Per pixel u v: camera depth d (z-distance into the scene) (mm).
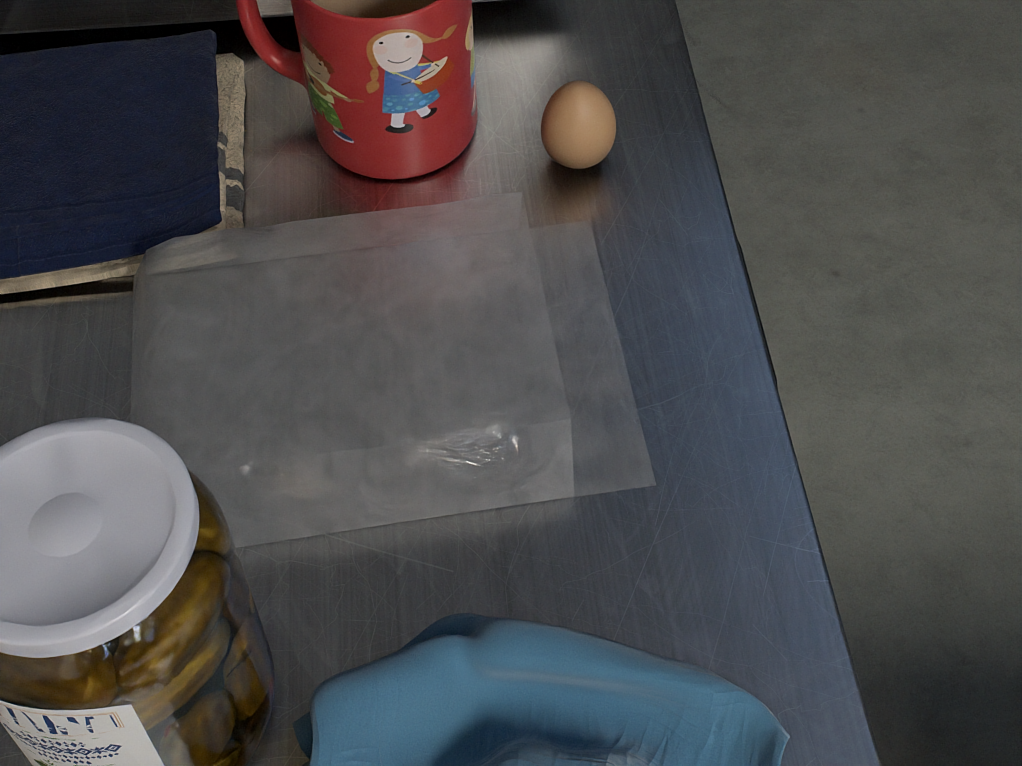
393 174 803
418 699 602
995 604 1583
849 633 1562
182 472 503
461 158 820
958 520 1647
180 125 802
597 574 653
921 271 1877
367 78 745
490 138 830
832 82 2103
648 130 832
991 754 1482
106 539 488
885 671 1536
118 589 476
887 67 2120
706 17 2198
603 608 643
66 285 764
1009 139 2023
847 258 1892
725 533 666
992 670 1537
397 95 755
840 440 1715
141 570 480
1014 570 1608
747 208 1950
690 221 787
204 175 766
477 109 845
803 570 654
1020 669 1538
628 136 829
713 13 2203
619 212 792
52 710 488
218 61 842
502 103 848
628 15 895
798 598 645
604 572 654
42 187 777
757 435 699
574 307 750
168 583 481
